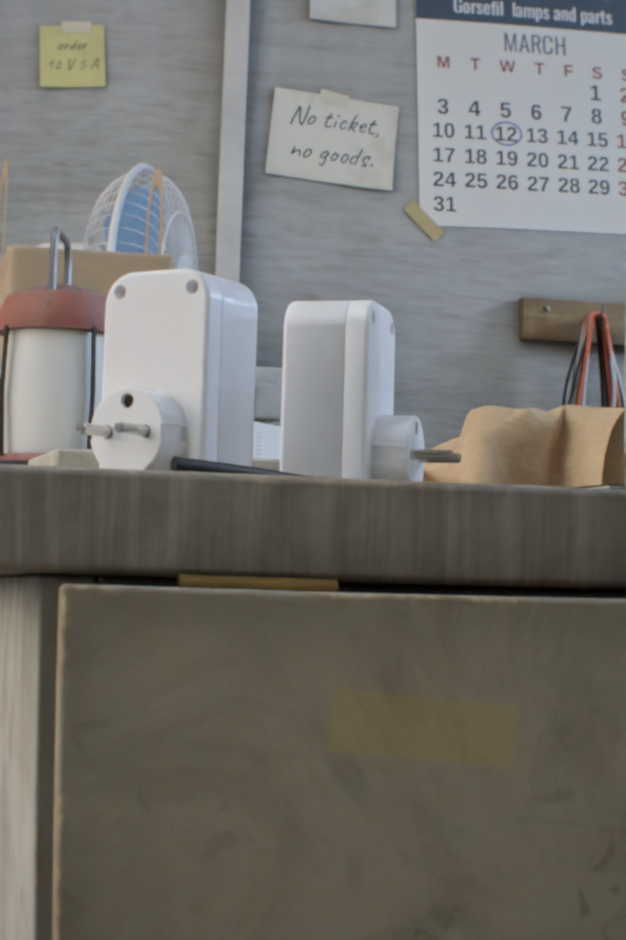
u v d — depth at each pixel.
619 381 2.130
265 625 0.532
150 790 0.523
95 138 2.077
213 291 0.757
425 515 0.566
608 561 0.577
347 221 2.130
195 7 2.110
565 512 0.575
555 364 2.169
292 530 0.558
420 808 0.538
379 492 0.564
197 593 0.529
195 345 0.755
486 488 0.571
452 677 0.542
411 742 0.539
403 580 0.564
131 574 0.549
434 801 0.539
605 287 2.188
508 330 2.160
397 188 2.144
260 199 2.111
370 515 0.563
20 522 0.542
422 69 2.158
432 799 0.539
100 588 0.524
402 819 0.537
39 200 2.061
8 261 1.474
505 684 0.545
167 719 0.525
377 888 0.534
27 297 1.336
